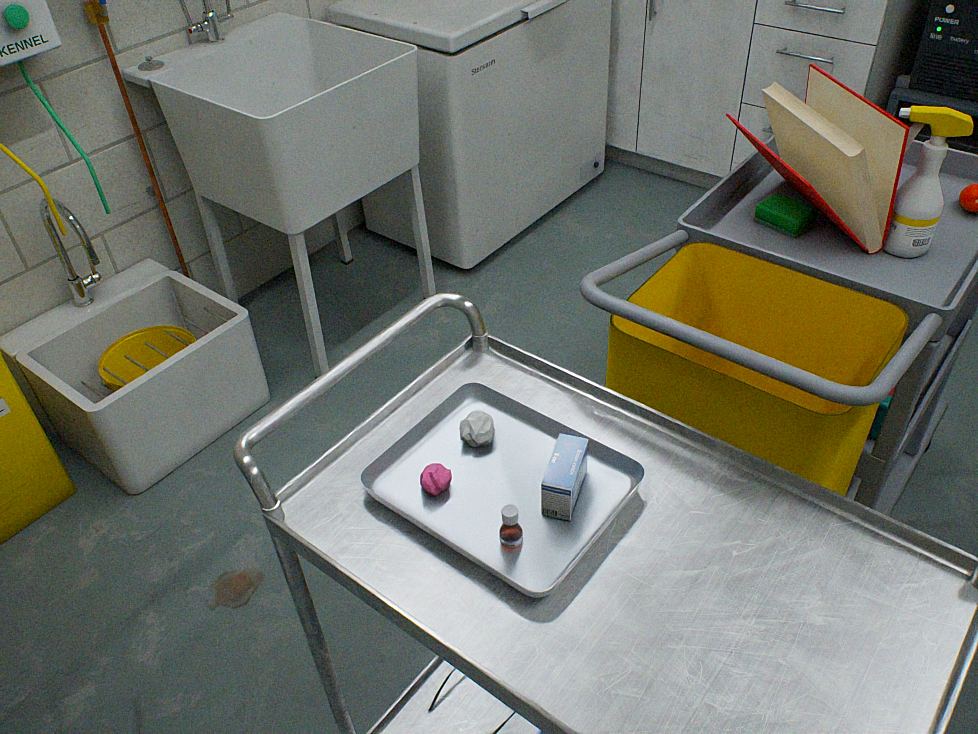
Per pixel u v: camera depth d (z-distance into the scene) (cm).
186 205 258.0
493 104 264.2
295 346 267.9
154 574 202.7
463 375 124.5
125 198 240.8
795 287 134.7
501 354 127.7
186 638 188.9
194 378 221.2
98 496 222.7
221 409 233.6
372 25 253.3
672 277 140.8
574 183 324.3
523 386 122.1
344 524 104.0
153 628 191.2
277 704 175.9
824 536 99.4
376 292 288.8
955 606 91.6
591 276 121.7
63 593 199.6
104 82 223.1
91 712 176.4
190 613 193.8
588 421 116.0
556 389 121.3
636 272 291.0
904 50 289.6
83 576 203.2
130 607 195.8
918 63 267.5
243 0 246.7
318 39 250.8
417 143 243.4
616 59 319.8
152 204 248.5
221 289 264.5
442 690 160.7
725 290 143.8
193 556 206.3
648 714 83.9
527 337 266.2
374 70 216.6
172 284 246.3
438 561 99.2
